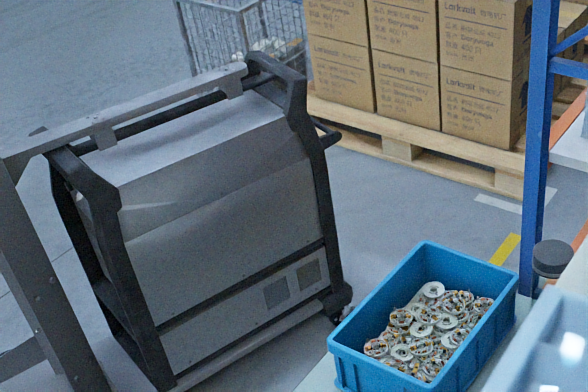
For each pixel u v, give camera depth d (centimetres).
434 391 115.0
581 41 344.3
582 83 347.0
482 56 284.7
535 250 127.6
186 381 216.8
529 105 129.7
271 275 221.5
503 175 299.9
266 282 221.5
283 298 229.7
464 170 316.1
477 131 306.6
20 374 220.6
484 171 315.3
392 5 291.2
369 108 327.8
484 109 298.6
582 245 60.5
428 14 285.6
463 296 139.4
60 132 174.7
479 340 125.4
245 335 225.6
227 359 223.2
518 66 286.3
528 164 137.1
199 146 190.7
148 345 201.2
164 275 195.2
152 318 199.0
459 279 141.3
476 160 301.9
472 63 288.7
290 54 350.2
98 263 213.7
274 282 224.1
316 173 214.2
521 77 292.7
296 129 204.5
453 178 313.6
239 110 204.2
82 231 205.8
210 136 194.2
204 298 208.0
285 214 214.3
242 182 199.0
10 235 167.1
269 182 204.9
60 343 187.6
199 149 189.6
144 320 196.5
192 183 189.9
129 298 190.2
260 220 208.9
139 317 195.0
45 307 180.8
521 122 307.4
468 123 306.5
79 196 185.6
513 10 267.5
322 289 239.9
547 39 120.8
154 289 195.1
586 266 58.6
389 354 130.4
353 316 126.0
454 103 304.1
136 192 181.2
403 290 139.1
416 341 128.6
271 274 221.9
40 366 222.9
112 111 181.8
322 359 134.0
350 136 337.7
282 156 204.8
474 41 282.7
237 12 301.7
